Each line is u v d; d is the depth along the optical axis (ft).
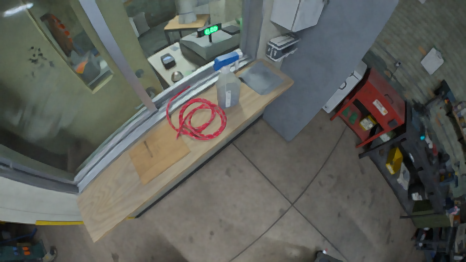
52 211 1.052
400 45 2.457
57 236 3.115
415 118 2.821
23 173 0.556
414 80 2.603
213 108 2.040
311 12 1.537
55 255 2.427
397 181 4.001
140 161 1.767
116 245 3.713
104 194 1.552
